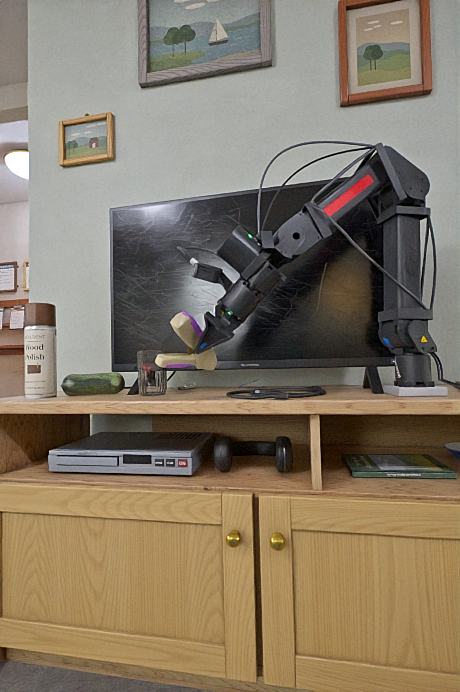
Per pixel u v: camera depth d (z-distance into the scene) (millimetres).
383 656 611
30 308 831
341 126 1063
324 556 634
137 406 710
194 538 679
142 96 1188
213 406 681
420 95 1025
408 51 1028
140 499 695
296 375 1064
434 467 730
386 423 987
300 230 628
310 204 640
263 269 622
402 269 673
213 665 658
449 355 988
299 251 633
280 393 665
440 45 1019
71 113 1236
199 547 677
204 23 1148
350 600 624
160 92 1176
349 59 1058
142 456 765
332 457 878
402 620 607
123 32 1209
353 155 1054
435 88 1018
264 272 623
